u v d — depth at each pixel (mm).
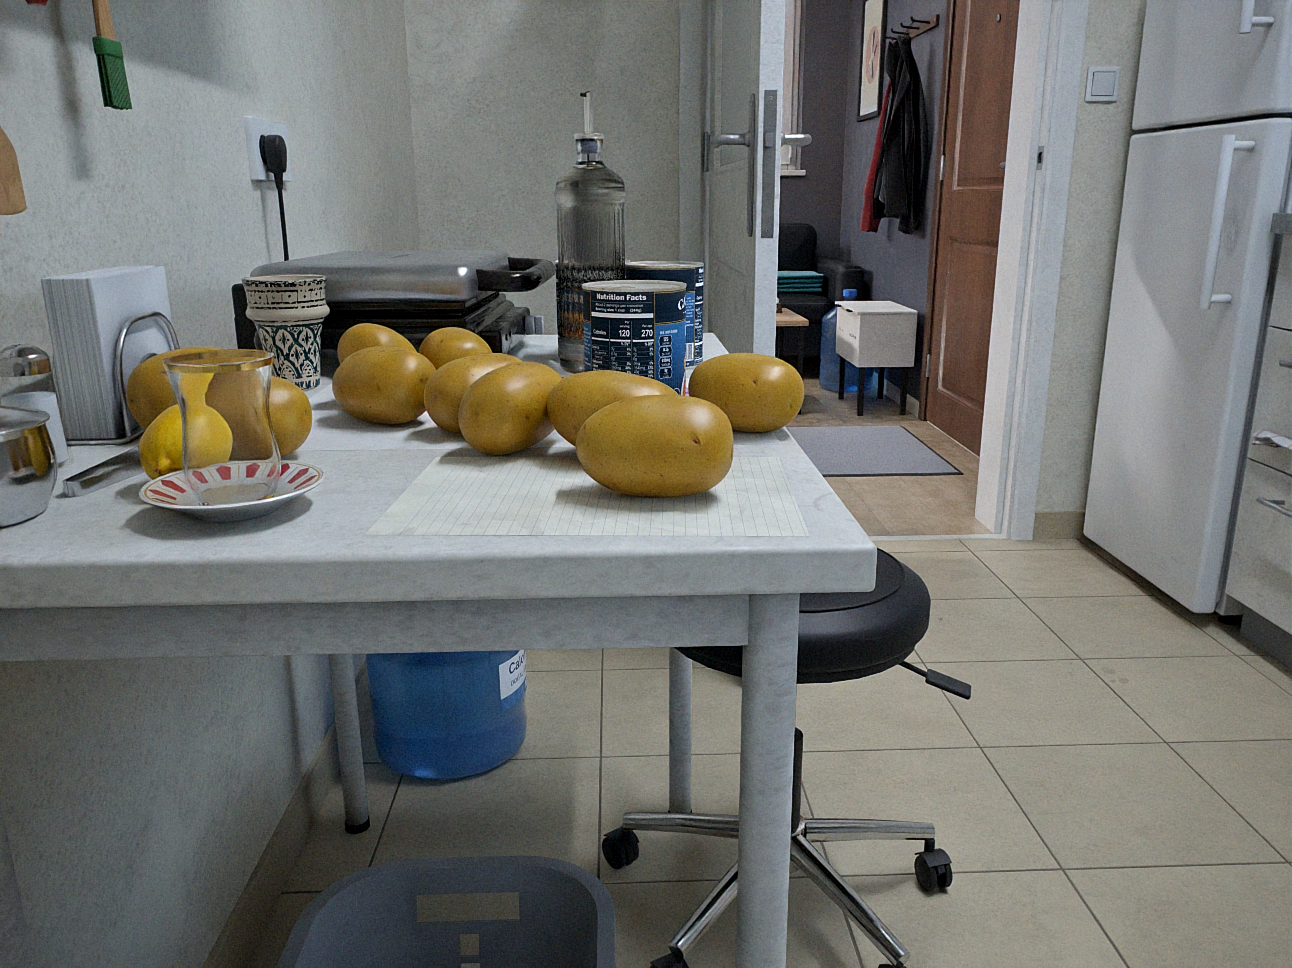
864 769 1697
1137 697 1935
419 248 2542
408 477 686
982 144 3616
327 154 1727
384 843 1510
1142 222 2400
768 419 774
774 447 763
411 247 2441
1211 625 2257
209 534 572
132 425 813
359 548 547
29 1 786
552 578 544
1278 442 1961
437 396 779
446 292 1046
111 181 977
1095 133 2539
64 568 532
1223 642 2171
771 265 1745
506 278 1072
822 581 551
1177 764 1707
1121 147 2551
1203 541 2174
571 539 560
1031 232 2630
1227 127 2066
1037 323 2652
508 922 1090
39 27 858
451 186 2514
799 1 5641
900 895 1391
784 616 593
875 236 5090
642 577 546
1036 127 2571
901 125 4201
